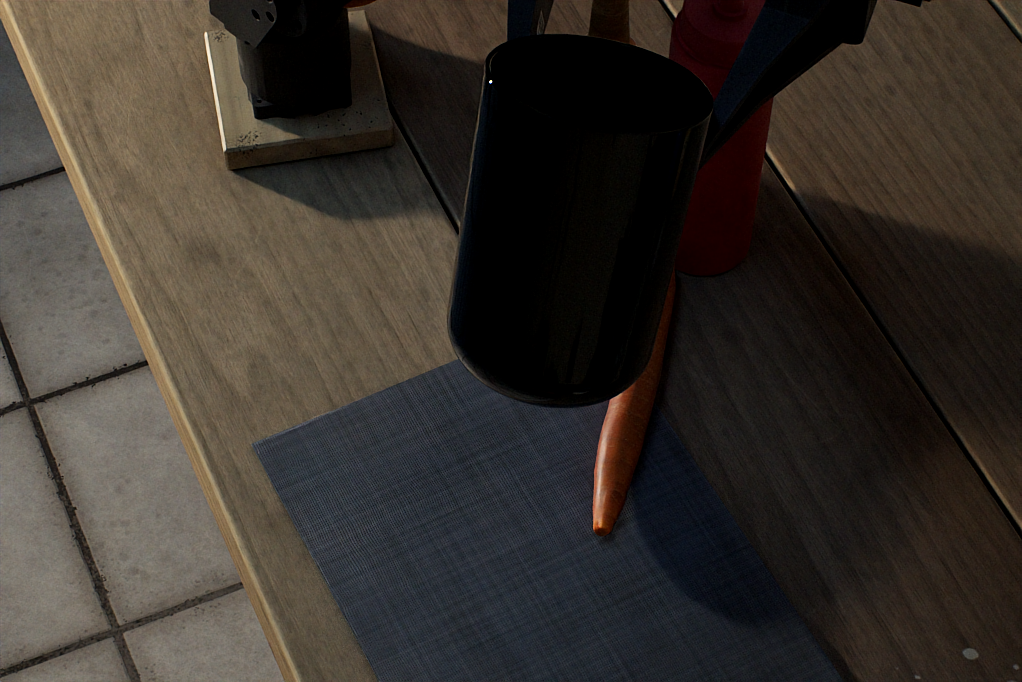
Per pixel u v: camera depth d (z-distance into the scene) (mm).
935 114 1257
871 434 1127
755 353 1157
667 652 1050
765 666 1046
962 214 1214
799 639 1055
